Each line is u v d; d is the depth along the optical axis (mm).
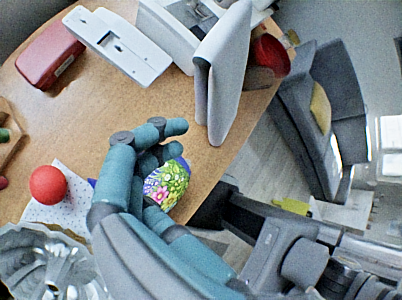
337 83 1050
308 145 1244
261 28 418
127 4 245
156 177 192
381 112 952
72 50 186
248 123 376
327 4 688
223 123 228
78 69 221
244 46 152
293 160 1657
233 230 795
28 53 141
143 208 83
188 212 314
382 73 697
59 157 214
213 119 204
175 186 205
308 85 1092
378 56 631
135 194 70
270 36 361
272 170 1484
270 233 334
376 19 402
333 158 1403
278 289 325
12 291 82
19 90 169
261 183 1418
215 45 102
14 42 192
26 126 183
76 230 222
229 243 1284
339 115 1263
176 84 300
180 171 214
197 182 321
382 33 441
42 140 199
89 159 238
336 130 1411
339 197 1470
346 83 975
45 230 134
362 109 999
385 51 528
